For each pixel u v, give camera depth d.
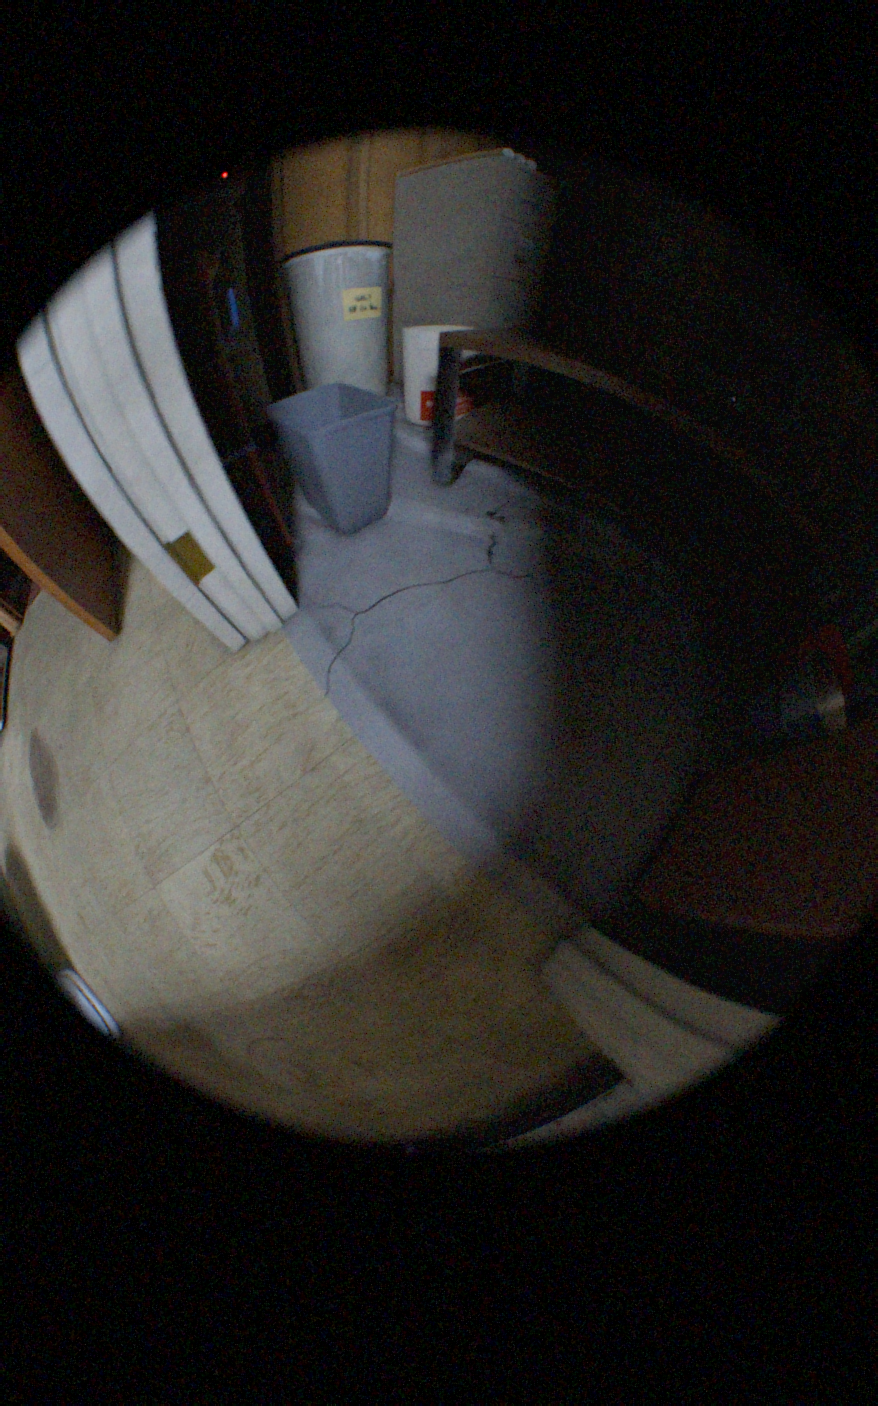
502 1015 0.255
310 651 0.570
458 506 0.788
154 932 0.241
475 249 0.489
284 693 0.528
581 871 0.401
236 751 0.468
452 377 0.532
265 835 0.406
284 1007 0.228
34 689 0.420
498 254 0.486
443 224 0.414
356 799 0.453
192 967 0.225
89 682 0.479
